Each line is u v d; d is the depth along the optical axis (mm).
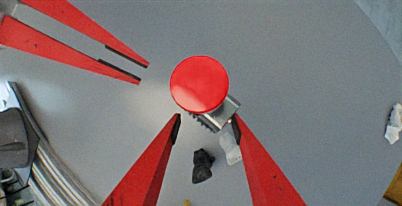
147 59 383
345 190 332
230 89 368
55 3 64
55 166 361
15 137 320
